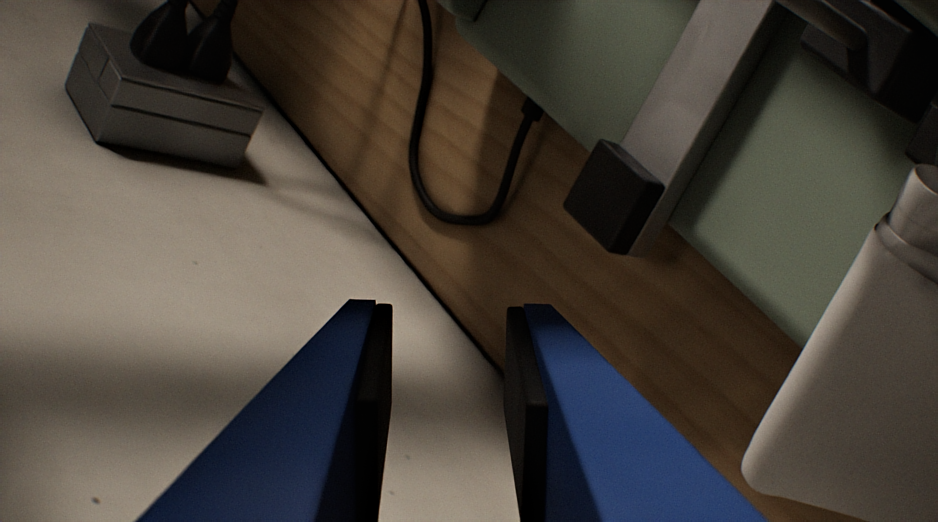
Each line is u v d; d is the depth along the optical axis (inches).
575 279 27.85
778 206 21.83
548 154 28.82
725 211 22.66
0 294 20.44
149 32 28.40
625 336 26.66
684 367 25.46
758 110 22.34
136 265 24.16
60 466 17.56
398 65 33.05
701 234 23.02
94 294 22.30
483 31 27.80
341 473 3.35
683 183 23.13
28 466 17.10
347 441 3.57
